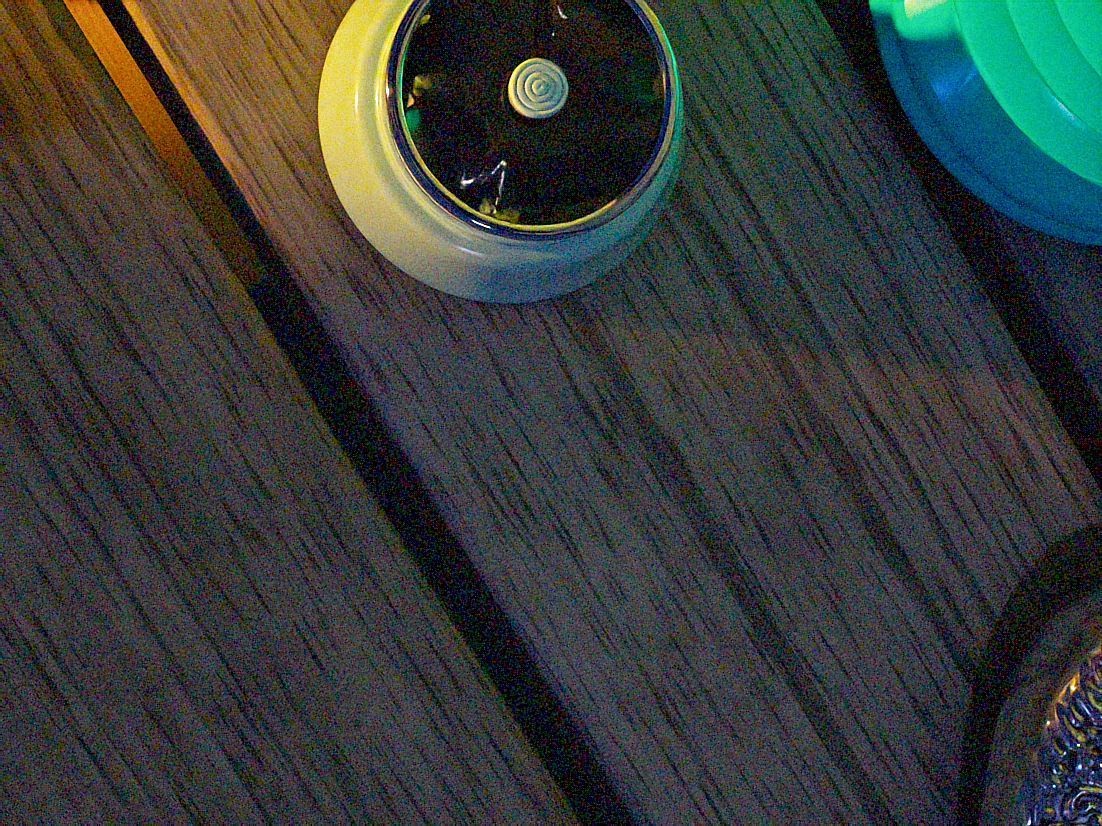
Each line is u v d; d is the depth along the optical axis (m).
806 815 0.368
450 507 0.355
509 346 0.357
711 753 0.365
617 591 0.361
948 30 0.351
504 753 0.357
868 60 0.387
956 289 0.375
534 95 0.323
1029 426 0.378
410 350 0.353
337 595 0.350
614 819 0.394
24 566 0.339
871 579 0.371
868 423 0.371
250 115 0.348
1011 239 0.379
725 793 0.365
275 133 0.348
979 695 0.376
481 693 0.356
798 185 0.369
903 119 0.388
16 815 0.339
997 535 0.377
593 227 0.329
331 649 0.350
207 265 0.346
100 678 0.342
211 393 0.346
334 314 0.351
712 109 0.365
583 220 0.329
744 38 0.366
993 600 0.376
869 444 0.371
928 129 0.365
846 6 0.382
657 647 0.363
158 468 0.344
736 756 0.366
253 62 0.348
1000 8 0.340
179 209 0.346
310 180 0.350
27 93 0.340
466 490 0.355
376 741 0.352
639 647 0.362
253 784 0.347
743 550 0.366
